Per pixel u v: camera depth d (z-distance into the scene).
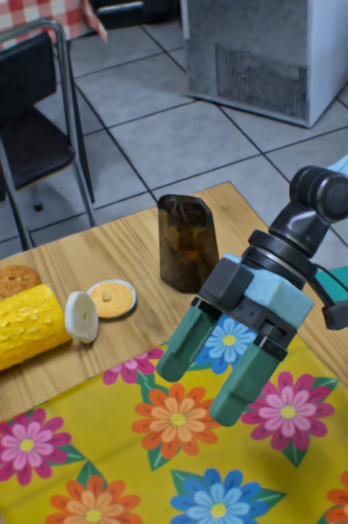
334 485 0.893
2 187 1.492
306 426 0.951
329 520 0.862
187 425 0.968
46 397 1.011
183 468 0.923
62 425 0.974
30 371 1.043
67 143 1.931
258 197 2.457
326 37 2.556
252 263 0.717
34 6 1.929
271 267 0.707
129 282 1.155
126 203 2.466
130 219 1.255
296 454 0.929
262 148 2.639
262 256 0.711
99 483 0.912
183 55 3.120
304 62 2.525
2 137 1.961
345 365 1.027
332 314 0.757
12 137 1.958
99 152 2.669
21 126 1.993
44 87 1.751
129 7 3.197
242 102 2.763
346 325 0.761
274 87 2.669
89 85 2.991
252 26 2.534
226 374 1.022
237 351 1.044
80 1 1.980
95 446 0.950
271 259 0.710
